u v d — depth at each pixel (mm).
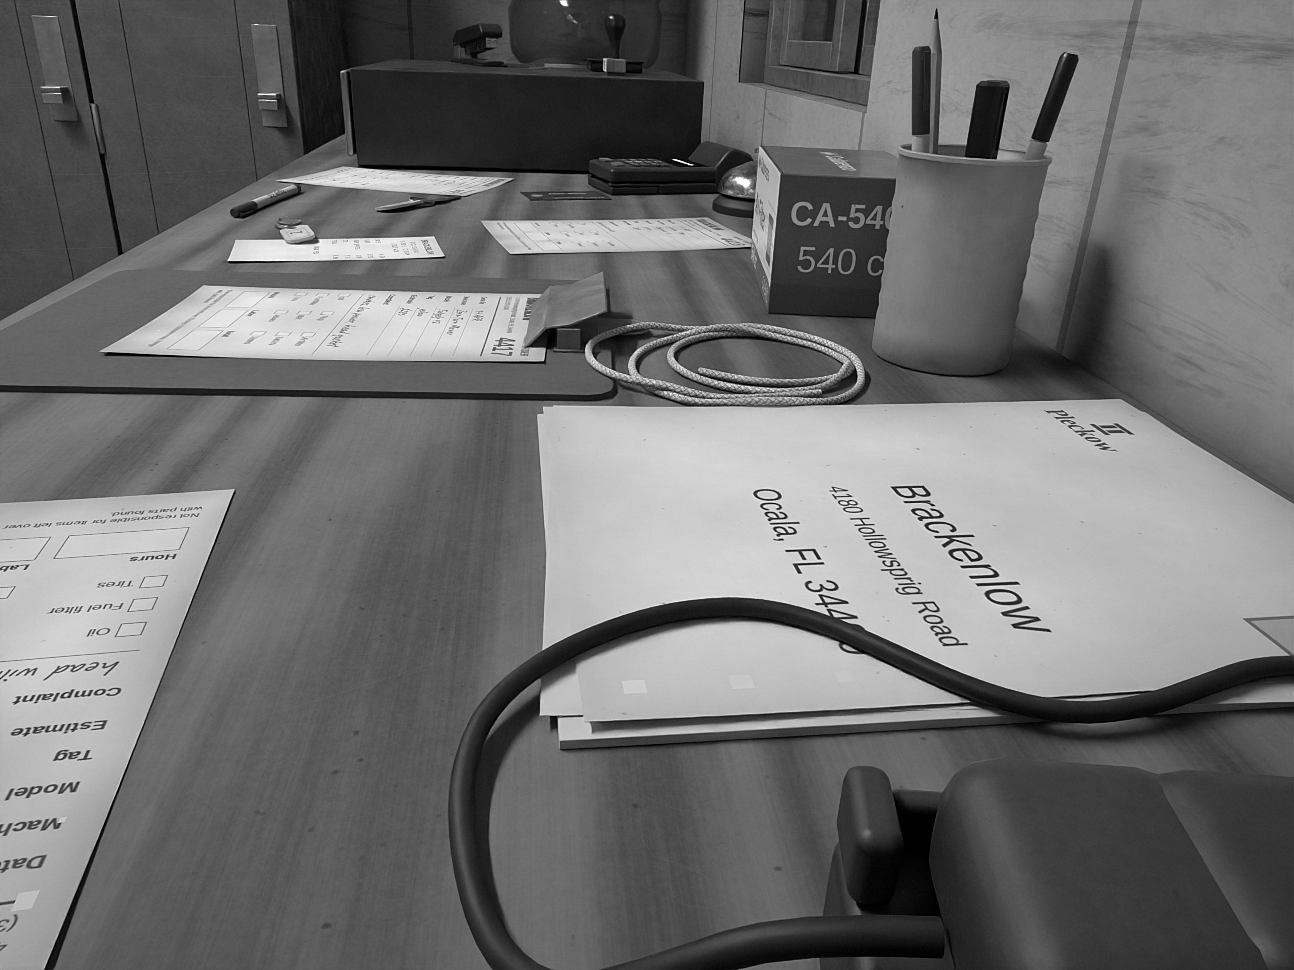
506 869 195
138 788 211
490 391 443
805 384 475
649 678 247
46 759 217
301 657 257
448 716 237
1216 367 426
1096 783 140
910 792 163
